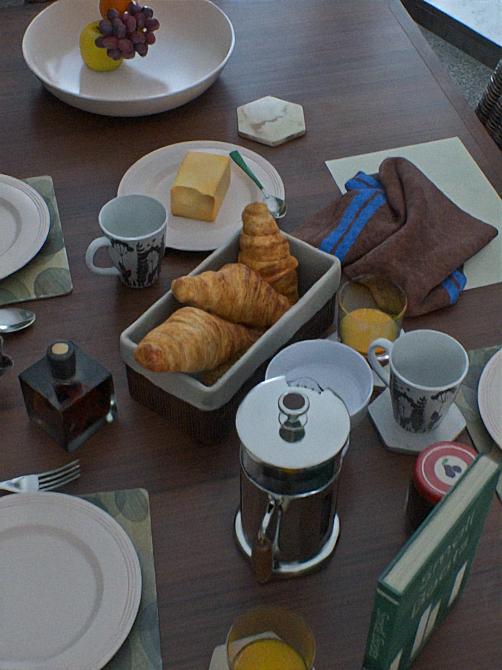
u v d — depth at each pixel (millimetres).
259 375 1194
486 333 1300
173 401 1167
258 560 960
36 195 1434
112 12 1589
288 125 1565
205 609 1048
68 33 1704
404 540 1102
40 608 1035
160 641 1025
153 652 1012
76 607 1036
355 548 1095
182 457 1172
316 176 1502
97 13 1730
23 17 1780
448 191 1481
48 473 1151
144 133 1567
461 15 1865
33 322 1308
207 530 1109
